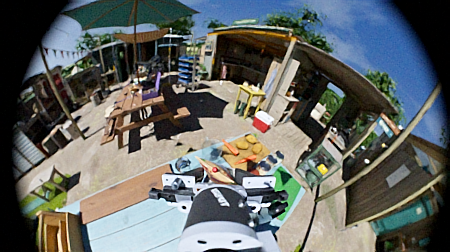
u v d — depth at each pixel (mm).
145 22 744
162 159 1382
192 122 2055
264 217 377
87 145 983
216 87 3757
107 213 266
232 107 2837
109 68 2276
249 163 701
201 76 3873
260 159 745
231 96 3391
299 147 2374
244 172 175
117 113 772
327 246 895
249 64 4642
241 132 2179
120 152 1214
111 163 1047
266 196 120
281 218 488
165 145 1549
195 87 3157
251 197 116
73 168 616
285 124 2989
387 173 744
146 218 359
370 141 2631
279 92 2193
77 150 808
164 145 1544
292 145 2343
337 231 1065
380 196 697
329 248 866
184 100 2604
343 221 1202
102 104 1844
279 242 974
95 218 211
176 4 511
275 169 745
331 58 968
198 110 2390
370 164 629
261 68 4438
